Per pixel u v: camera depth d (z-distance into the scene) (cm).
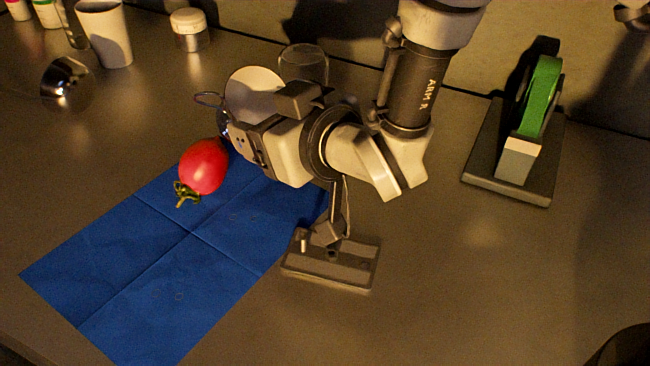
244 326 43.8
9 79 74.4
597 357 37.3
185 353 41.7
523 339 43.2
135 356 41.5
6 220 52.9
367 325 44.0
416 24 24.9
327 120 38.3
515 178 55.1
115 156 61.2
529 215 54.6
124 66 77.6
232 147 62.8
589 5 59.2
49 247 50.2
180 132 65.1
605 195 57.2
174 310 44.8
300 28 81.6
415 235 52.1
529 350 42.4
